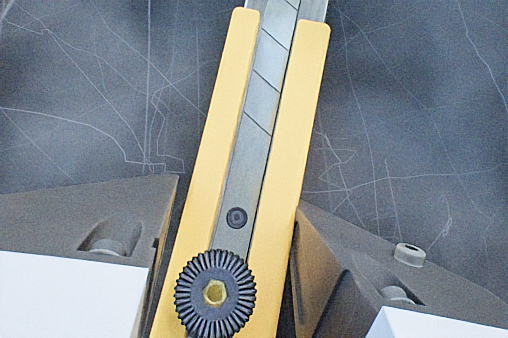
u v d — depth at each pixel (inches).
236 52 4.96
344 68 5.54
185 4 5.80
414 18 5.67
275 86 5.02
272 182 4.59
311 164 5.26
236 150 4.85
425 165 5.23
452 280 3.33
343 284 3.05
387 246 3.83
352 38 5.63
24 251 2.21
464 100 5.40
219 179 4.61
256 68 5.08
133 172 5.28
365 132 5.34
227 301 3.96
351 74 5.52
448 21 5.65
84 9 5.80
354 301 2.83
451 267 4.95
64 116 5.47
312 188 5.19
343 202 5.14
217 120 4.77
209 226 4.50
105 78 5.58
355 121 5.37
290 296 4.91
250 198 4.72
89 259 2.26
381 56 5.57
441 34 5.61
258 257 4.41
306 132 4.72
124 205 3.25
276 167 4.63
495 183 5.16
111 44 5.68
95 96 5.52
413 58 5.55
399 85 5.47
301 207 4.54
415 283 3.06
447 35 5.61
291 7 5.25
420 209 5.10
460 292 3.11
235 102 4.82
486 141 5.28
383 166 5.23
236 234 4.63
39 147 5.38
